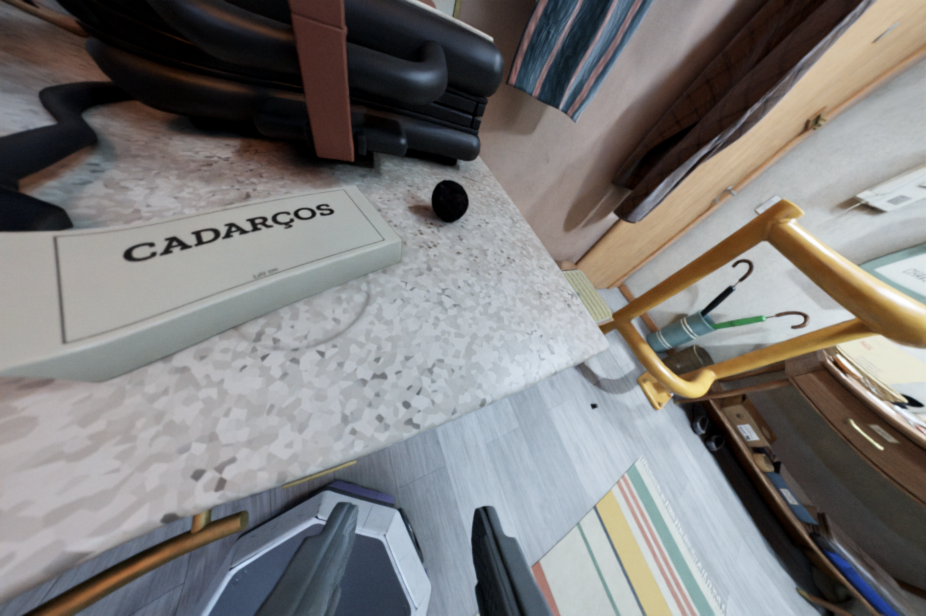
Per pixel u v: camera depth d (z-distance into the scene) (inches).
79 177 2.85
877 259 30.14
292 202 3.45
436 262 4.76
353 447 2.49
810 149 35.23
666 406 52.39
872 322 17.48
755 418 41.76
